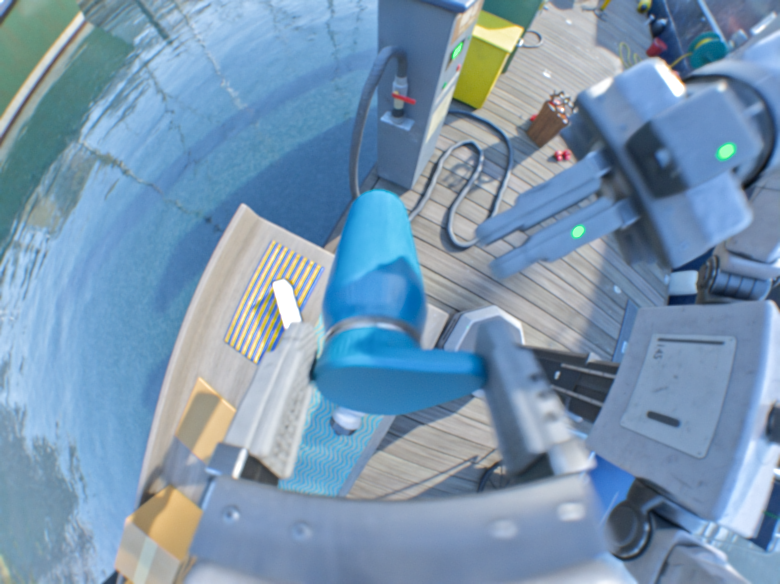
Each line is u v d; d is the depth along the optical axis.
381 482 1.332
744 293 0.192
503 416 0.085
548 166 1.642
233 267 0.601
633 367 0.327
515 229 0.109
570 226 0.094
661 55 2.430
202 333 0.577
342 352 0.104
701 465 0.147
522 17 1.078
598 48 2.030
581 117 0.080
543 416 0.065
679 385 0.225
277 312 0.592
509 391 0.078
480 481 1.333
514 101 1.714
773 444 0.111
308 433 0.563
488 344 0.107
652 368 0.285
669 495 0.160
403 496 1.332
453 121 1.637
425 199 1.502
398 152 1.200
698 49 1.206
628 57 2.066
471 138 1.624
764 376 0.127
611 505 0.808
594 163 0.082
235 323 0.583
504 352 0.094
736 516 0.104
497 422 0.088
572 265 1.552
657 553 0.130
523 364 0.086
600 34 2.112
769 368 0.128
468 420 1.404
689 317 0.252
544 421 0.063
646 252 0.085
